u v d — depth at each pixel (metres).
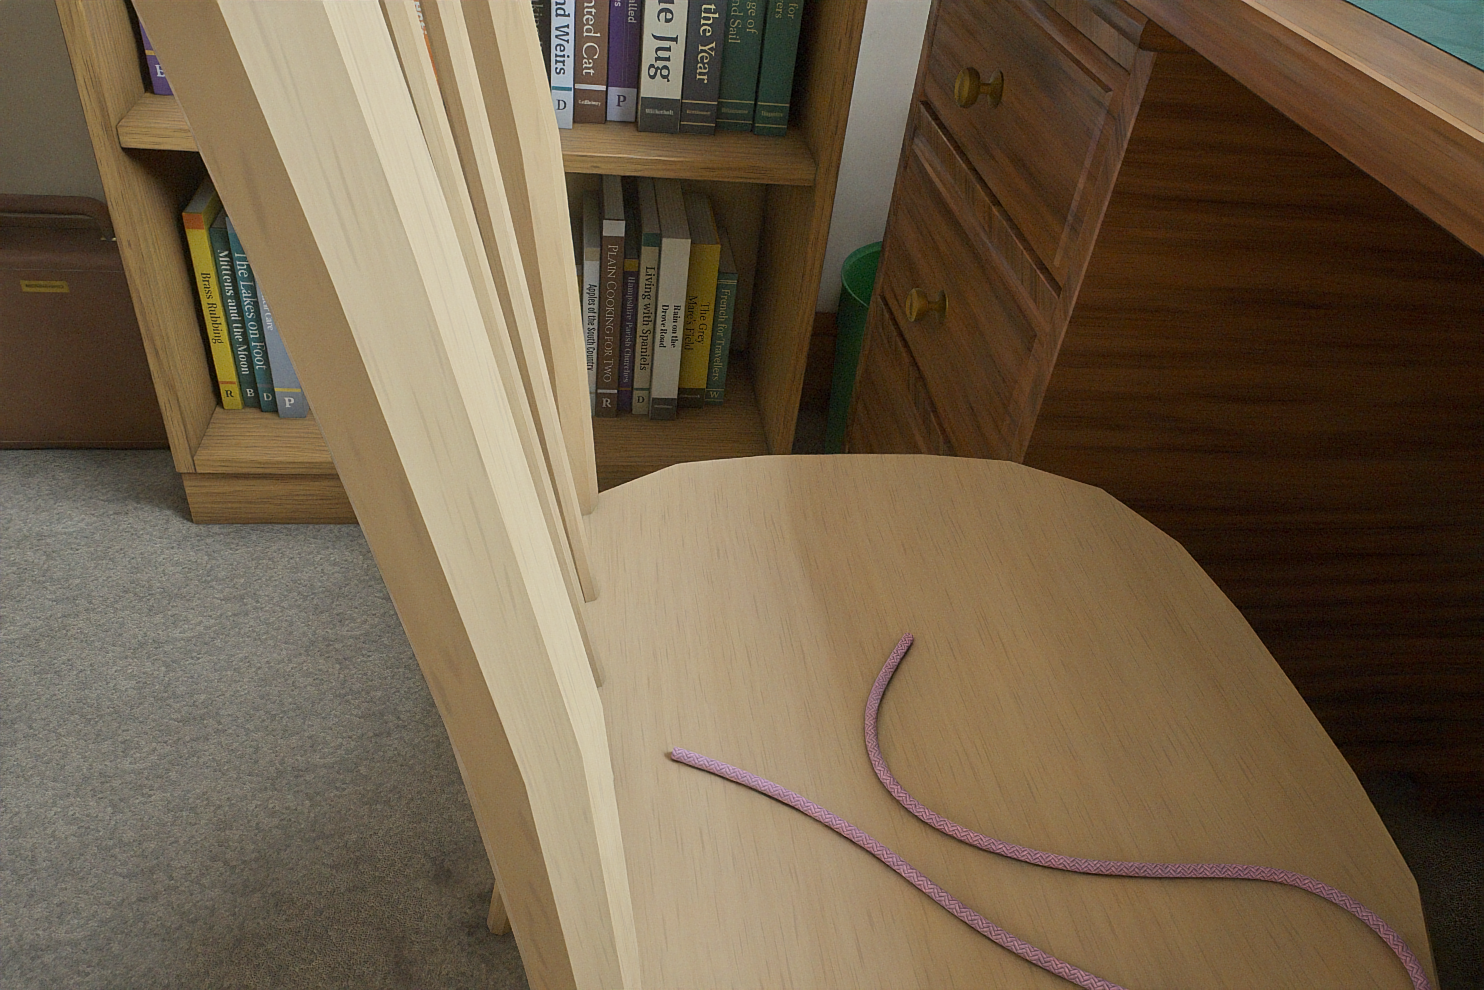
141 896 0.880
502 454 0.179
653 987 0.398
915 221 0.968
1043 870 0.458
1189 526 0.805
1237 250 0.663
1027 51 0.737
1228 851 0.475
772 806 0.468
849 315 1.271
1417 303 0.705
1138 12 0.567
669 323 1.224
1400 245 0.675
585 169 1.023
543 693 0.210
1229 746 0.522
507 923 0.878
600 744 0.239
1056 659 0.557
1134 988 0.420
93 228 1.204
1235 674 0.559
